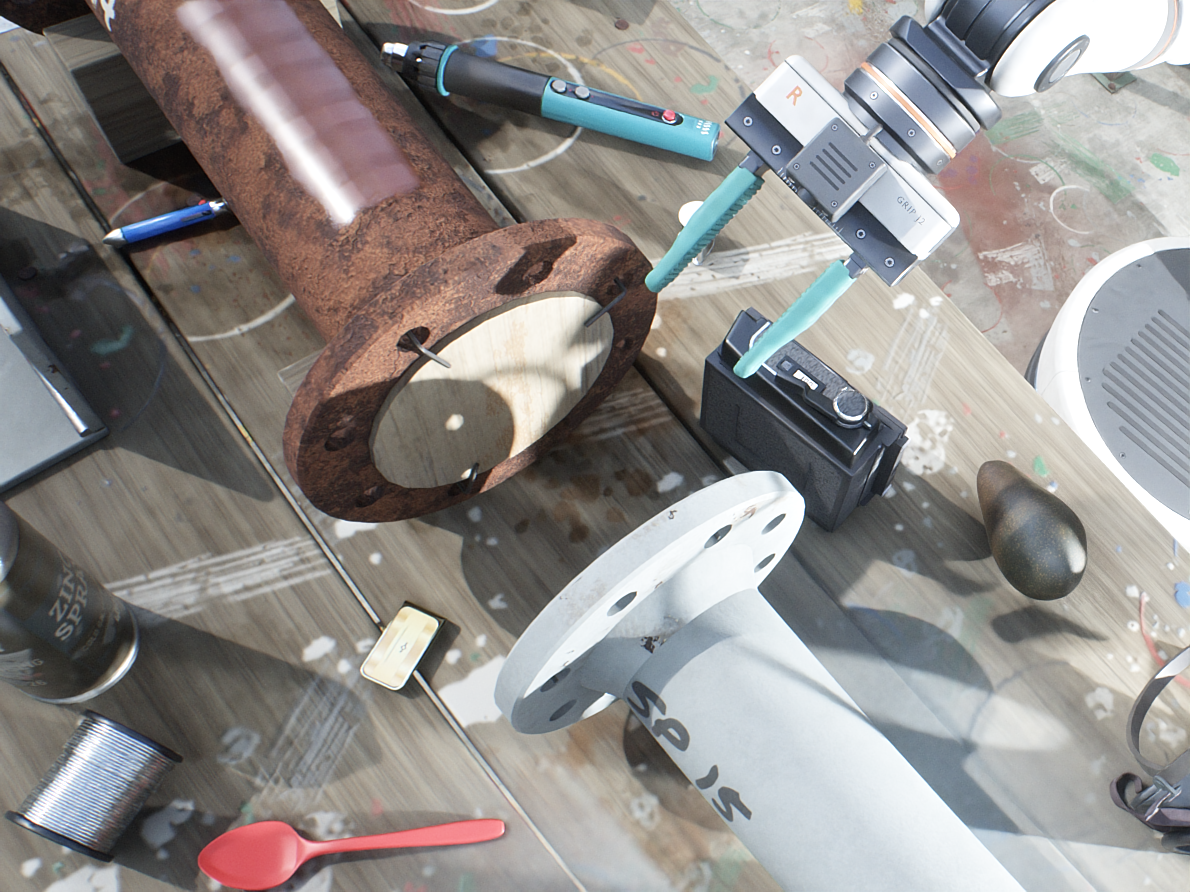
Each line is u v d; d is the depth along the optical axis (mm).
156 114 681
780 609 709
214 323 663
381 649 604
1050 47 516
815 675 559
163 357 642
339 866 554
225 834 531
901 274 530
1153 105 2199
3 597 448
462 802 590
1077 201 2006
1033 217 1953
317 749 576
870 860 514
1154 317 1586
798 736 529
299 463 502
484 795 596
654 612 528
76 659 515
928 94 511
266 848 540
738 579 566
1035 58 517
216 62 563
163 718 554
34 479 584
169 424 626
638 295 629
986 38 513
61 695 531
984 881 532
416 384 519
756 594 577
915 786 550
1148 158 2116
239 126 557
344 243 543
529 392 607
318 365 481
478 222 584
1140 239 2013
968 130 532
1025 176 1993
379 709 597
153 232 668
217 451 629
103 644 531
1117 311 1571
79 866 510
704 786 532
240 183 559
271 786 559
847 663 706
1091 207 2010
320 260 544
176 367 642
